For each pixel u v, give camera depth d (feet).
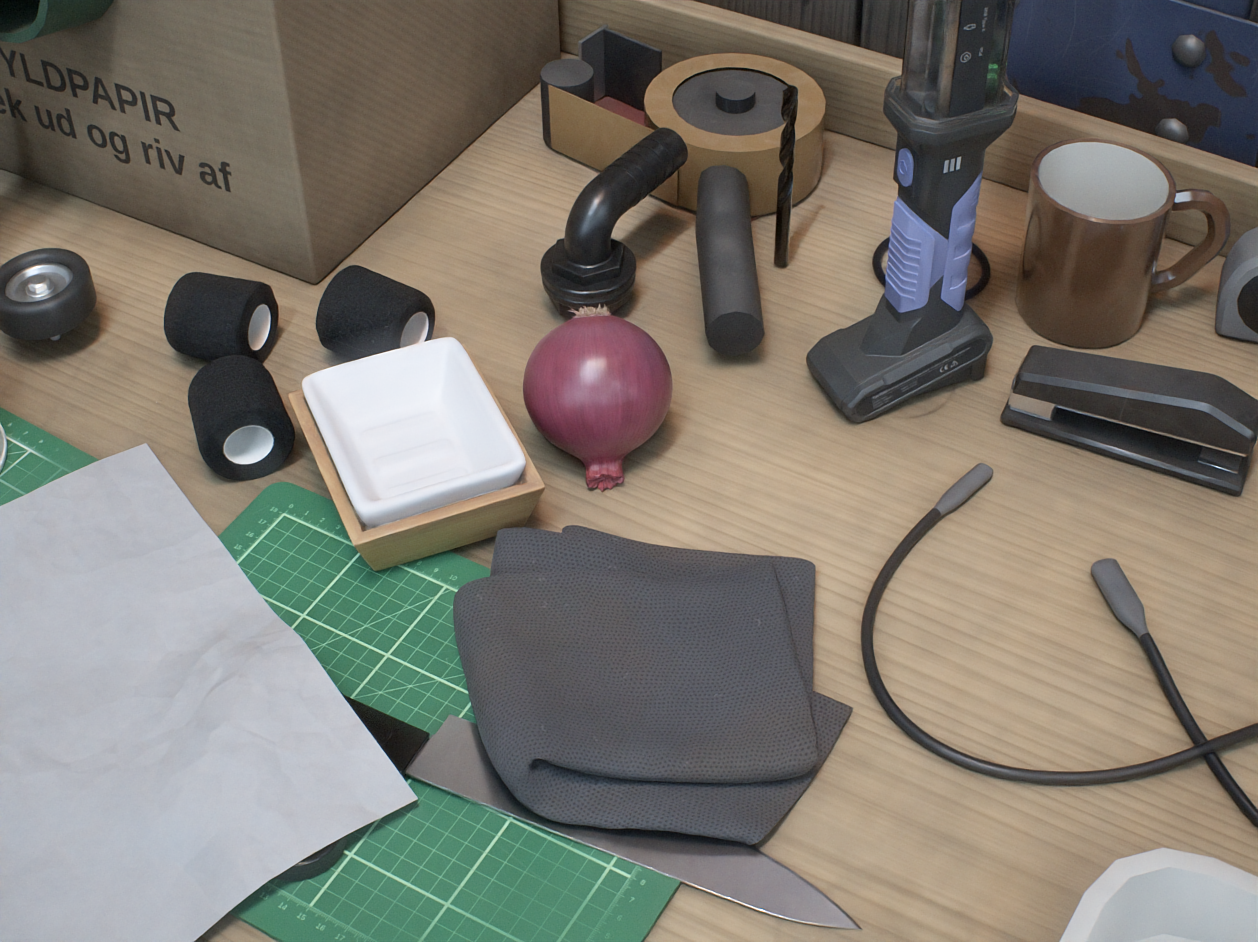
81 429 3.123
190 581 2.838
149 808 2.492
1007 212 3.545
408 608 2.797
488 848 2.474
